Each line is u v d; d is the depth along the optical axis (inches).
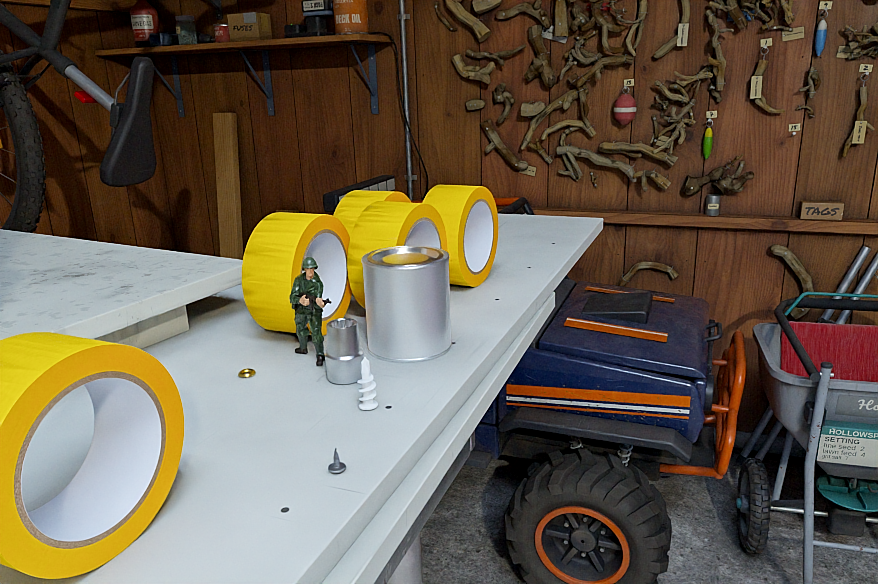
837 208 77.96
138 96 54.67
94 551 12.87
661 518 61.90
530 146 88.41
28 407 11.36
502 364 23.34
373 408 18.89
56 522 13.31
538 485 62.67
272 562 13.04
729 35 78.17
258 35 94.95
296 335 24.70
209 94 106.78
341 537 14.03
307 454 16.78
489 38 88.29
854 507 65.24
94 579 12.75
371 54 94.71
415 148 96.62
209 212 113.72
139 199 110.13
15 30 57.52
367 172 100.57
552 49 85.83
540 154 90.31
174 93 107.71
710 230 85.23
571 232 39.14
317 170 103.61
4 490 11.11
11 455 11.17
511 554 65.19
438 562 72.64
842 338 69.61
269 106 103.21
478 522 78.92
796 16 75.25
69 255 28.73
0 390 11.41
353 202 27.65
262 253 22.62
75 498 14.09
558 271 31.61
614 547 62.57
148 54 102.01
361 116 98.24
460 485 86.19
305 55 98.66
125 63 105.30
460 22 89.05
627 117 82.50
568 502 61.28
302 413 18.86
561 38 84.84
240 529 14.04
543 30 85.27
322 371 21.55
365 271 21.90
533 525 63.67
